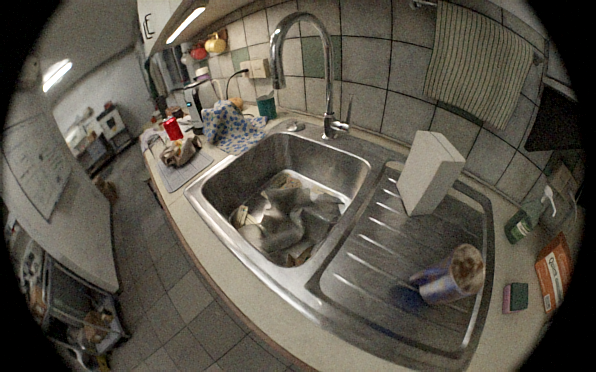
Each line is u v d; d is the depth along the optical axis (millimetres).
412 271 221
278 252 438
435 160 209
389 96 411
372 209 326
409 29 244
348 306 204
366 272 239
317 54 461
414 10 195
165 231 1338
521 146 159
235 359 609
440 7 124
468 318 117
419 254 240
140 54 2030
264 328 187
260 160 570
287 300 216
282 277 245
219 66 803
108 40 1040
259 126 625
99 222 1090
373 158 431
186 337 676
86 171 2211
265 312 206
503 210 230
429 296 163
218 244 297
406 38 267
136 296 824
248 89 787
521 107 118
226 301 218
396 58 324
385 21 267
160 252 1171
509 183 229
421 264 223
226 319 816
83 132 1929
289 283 237
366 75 415
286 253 434
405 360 111
